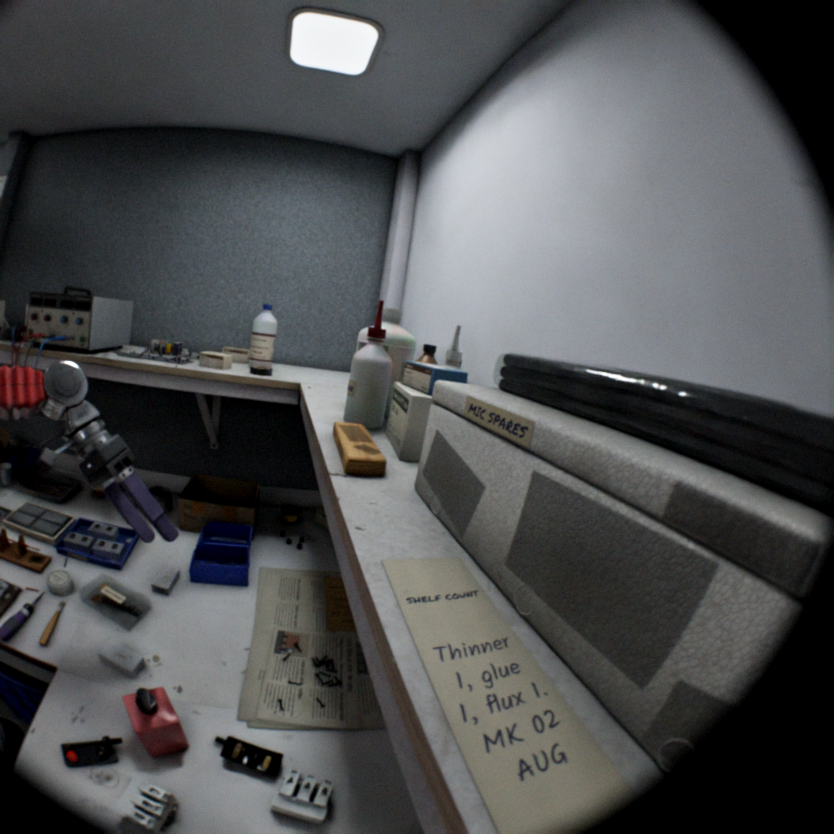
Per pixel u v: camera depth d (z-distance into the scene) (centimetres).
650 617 8.0
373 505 29.0
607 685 8.3
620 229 33.8
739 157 14.4
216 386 86.3
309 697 49.7
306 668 57.5
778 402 7.9
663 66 19.4
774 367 14.2
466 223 77.6
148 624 59.0
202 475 119.0
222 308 118.6
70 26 38.1
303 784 26.2
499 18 42.0
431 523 26.7
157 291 113.0
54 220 98.9
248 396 88.3
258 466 129.7
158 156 104.1
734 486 7.3
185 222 111.0
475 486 23.1
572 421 18.5
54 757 17.6
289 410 128.7
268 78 76.7
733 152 14.9
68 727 25.2
